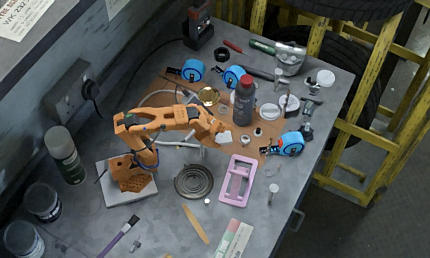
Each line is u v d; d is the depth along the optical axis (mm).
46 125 1178
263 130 1347
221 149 1309
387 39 1468
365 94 1646
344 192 2237
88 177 1251
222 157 1297
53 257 1124
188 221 1192
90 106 1340
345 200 2219
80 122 1325
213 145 1179
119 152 1297
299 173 1275
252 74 1451
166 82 1434
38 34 747
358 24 2884
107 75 1369
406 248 2084
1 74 699
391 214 2180
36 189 1138
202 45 1510
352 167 2313
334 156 2011
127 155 1257
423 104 1535
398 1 1374
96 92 1207
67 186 1234
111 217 1191
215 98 1393
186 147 1312
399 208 2198
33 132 1136
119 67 1402
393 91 2585
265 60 1495
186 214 1198
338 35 1954
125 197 1206
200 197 1224
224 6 2076
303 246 2089
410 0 1420
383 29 1473
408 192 2246
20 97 1033
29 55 711
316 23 1537
